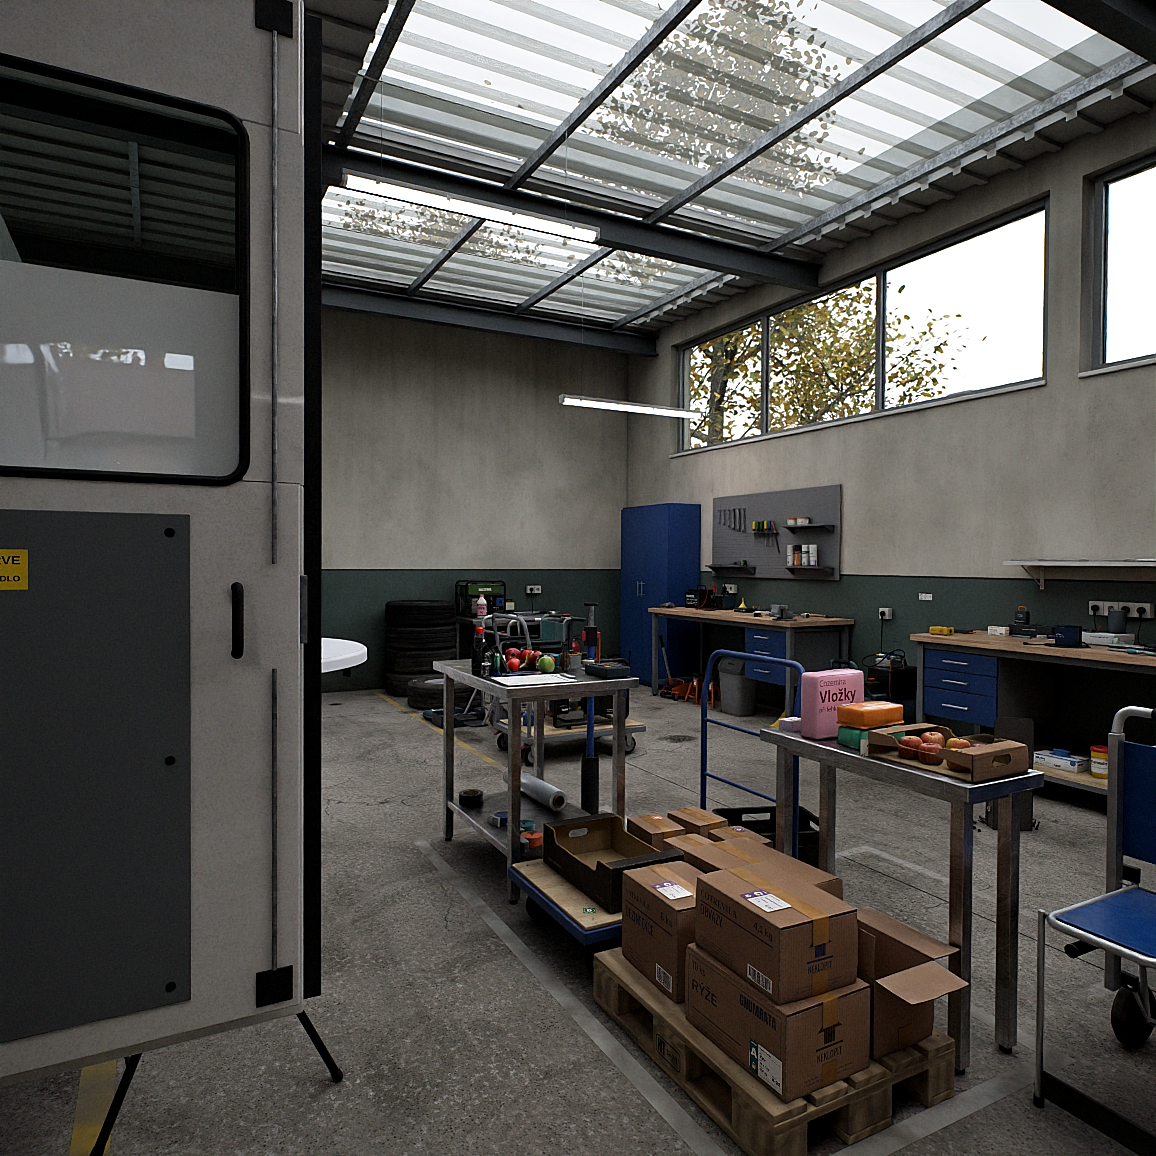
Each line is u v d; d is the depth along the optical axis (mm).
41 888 1199
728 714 6949
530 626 9015
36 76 1198
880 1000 1908
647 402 9182
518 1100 1966
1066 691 4969
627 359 9559
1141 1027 2208
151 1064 2097
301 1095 1979
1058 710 5013
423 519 8405
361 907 3051
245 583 1330
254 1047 2173
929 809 4305
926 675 5109
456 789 4628
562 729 5325
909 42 3899
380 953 2695
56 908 1208
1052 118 4741
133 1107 1932
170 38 1263
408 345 8296
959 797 2017
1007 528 5310
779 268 6609
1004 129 4668
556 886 2758
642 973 2292
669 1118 1905
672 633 8140
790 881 2033
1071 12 3360
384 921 2934
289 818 1369
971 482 5543
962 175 5327
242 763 1332
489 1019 2312
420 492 8384
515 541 8909
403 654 7690
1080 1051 2177
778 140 4768
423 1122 1887
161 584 1267
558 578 9172
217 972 1320
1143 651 4044
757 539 7478
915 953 2047
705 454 8218
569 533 9229
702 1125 1882
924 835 3894
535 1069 2086
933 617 5816
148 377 1290
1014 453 5266
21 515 1179
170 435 1306
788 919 1815
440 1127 1871
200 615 1298
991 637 4967
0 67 1177
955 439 5653
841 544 6594
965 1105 1956
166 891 1278
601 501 9424
